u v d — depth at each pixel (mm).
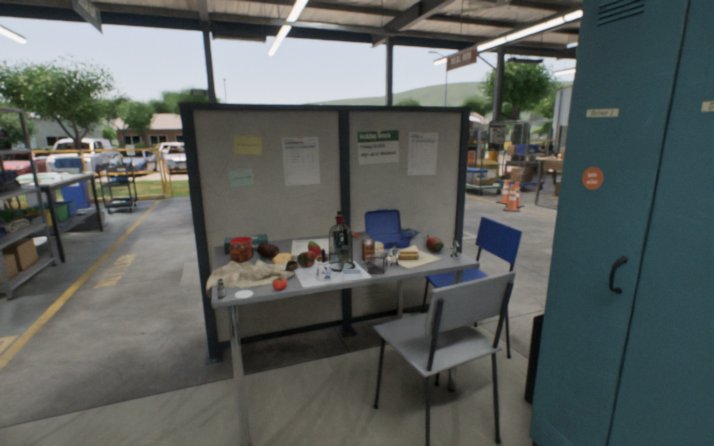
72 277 3564
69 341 2431
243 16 8652
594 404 1215
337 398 1867
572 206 1226
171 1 7686
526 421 1700
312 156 2155
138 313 2808
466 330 1647
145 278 3511
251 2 7394
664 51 936
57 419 1753
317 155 2163
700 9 860
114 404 1847
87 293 3187
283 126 2063
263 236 1980
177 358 2226
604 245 1133
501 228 2151
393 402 1833
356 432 1651
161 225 5651
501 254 2125
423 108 2306
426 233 2542
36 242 4807
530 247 4297
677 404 981
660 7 936
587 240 1185
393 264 1699
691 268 924
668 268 972
